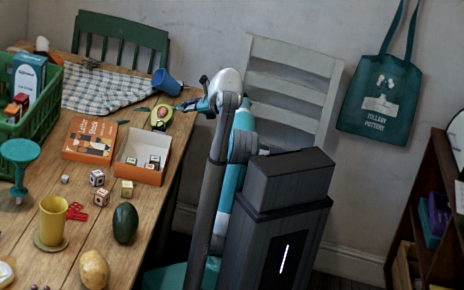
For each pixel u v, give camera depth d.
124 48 2.757
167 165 2.103
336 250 3.013
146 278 2.047
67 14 2.727
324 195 1.751
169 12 2.665
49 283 1.569
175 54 2.737
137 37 2.654
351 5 2.554
